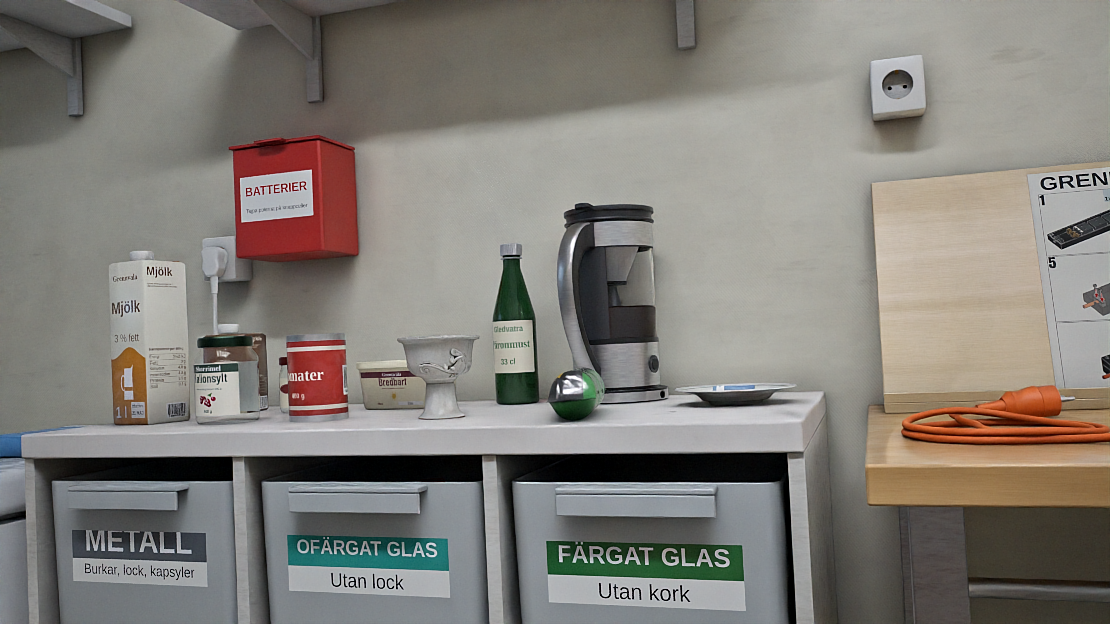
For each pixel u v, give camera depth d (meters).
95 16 1.612
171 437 1.105
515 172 1.455
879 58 1.287
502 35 1.465
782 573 0.903
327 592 1.053
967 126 1.251
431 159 1.501
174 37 1.665
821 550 1.036
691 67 1.370
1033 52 1.227
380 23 1.534
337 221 1.472
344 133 1.552
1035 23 1.227
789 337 1.320
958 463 0.696
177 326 1.294
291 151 1.450
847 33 1.301
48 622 1.185
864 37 1.294
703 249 1.360
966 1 1.254
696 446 0.908
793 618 0.957
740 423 0.896
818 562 0.979
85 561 1.161
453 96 1.490
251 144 1.469
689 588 0.923
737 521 0.908
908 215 1.238
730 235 1.348
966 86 1.252
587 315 1.253
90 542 1.159
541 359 1.436
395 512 0.998
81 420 1.717
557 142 1.434
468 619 0.999
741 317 1.341
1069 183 1.186
